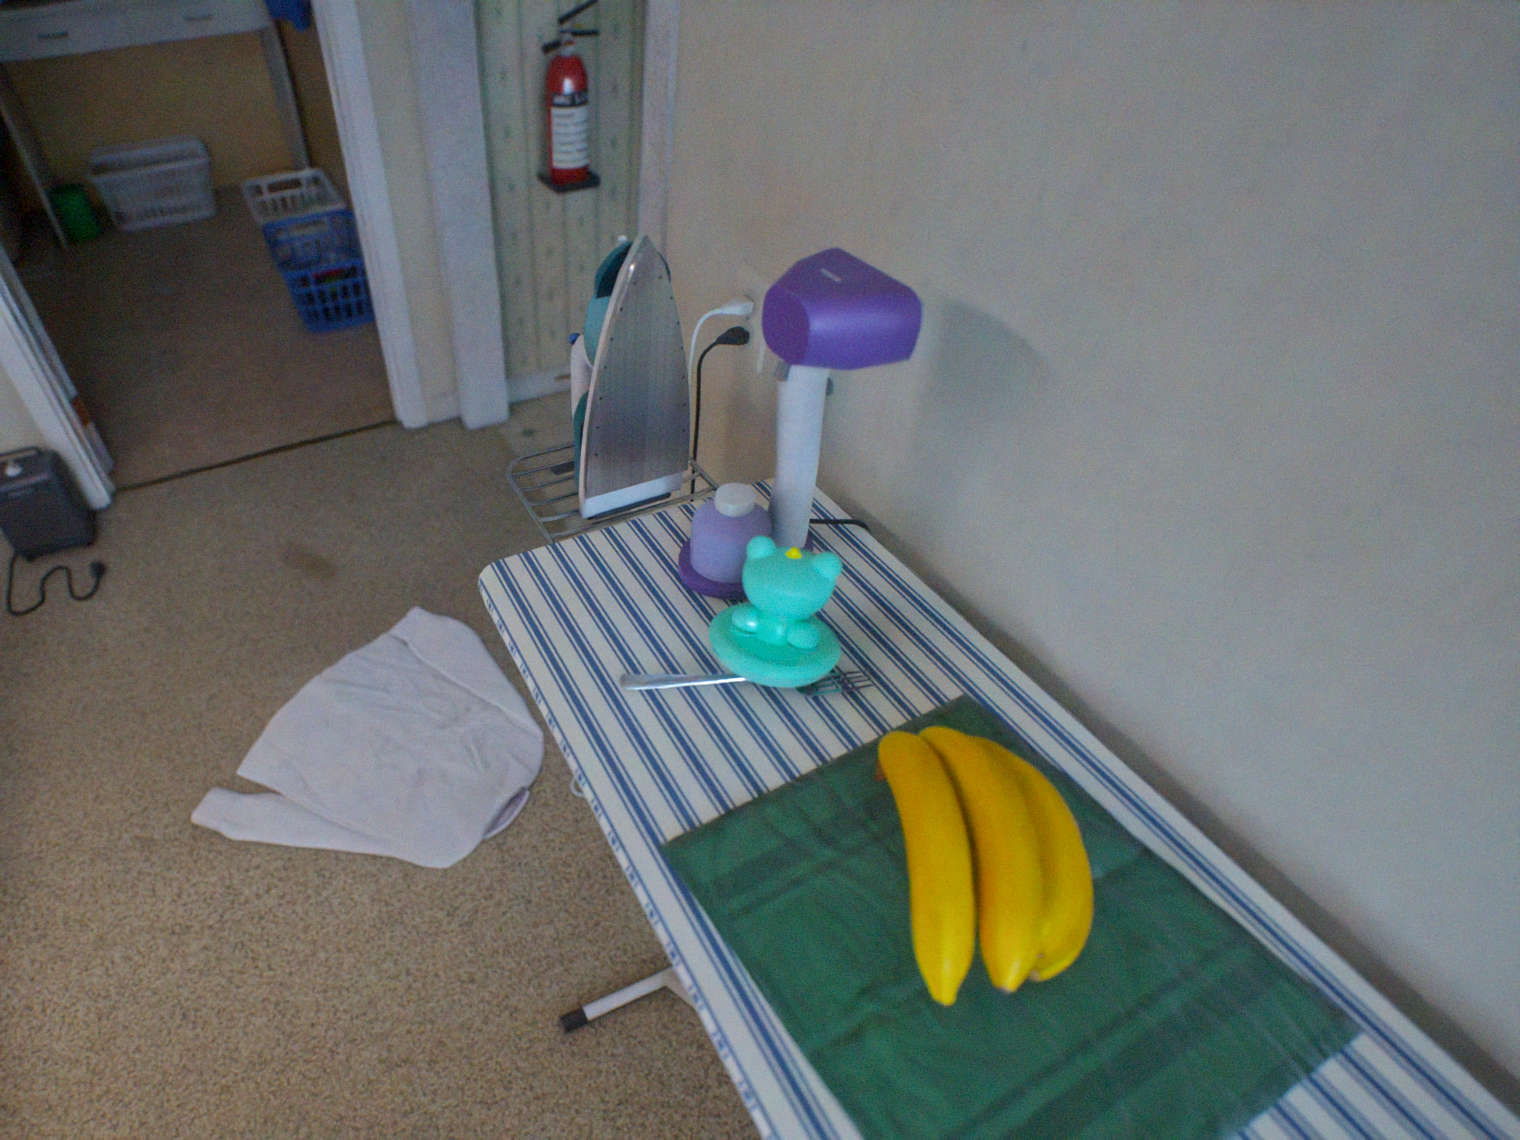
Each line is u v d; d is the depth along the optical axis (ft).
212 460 8.323
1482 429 1.379
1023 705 2.149
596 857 5.045
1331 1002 1.611
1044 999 1.637
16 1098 4.252
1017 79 1.942
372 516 7.547
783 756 2.073
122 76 12.845
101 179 12.299
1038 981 1.661
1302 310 1.561
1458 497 1.434
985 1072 1.550
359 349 9.854
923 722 2.122
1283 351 1.611
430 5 5.959
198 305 10.950
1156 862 1.826
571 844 5.115
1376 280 1.447
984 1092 1.527
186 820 5.370
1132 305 1.855
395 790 5.424
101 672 6.334
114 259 12.230
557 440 8.280
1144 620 2.067
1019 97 1.951
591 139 7.339
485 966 4.611
